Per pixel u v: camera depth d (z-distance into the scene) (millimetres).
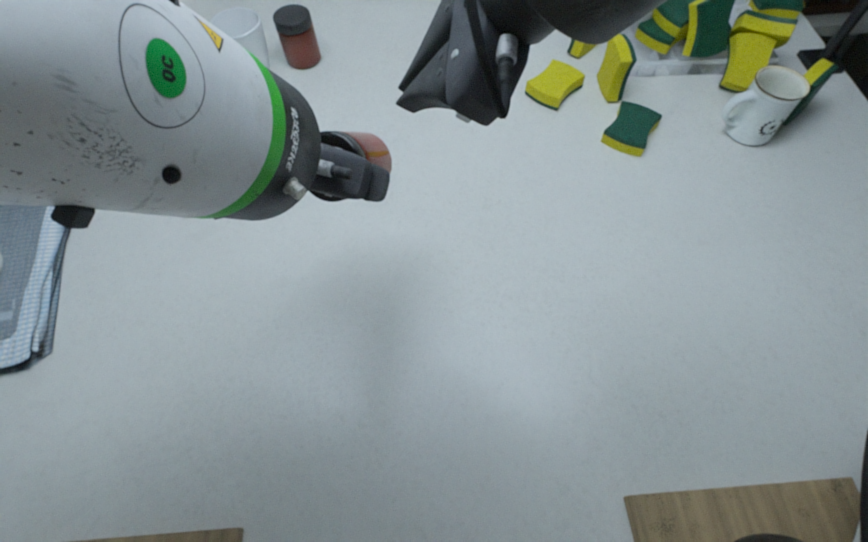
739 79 808
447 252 684
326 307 644
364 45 919
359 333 624
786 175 743
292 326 631
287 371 601
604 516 514
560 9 207
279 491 532
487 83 221
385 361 605
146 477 542
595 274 662
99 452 556
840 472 532
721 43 812
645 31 838
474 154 776
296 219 717
